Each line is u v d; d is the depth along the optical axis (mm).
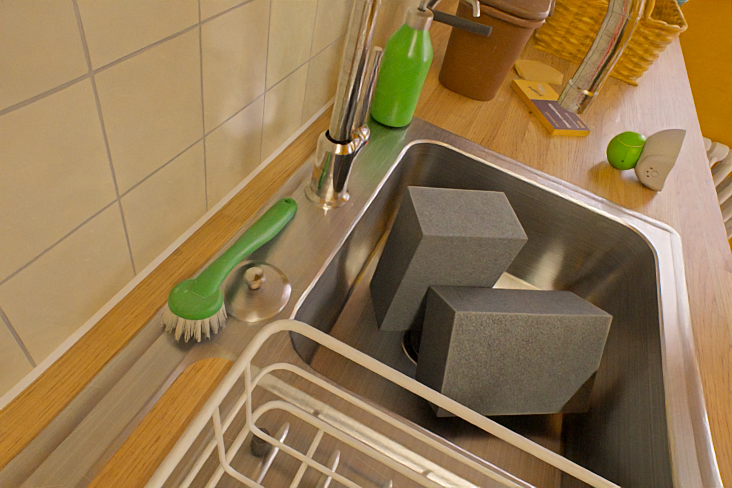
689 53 1572
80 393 339
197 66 359
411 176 713
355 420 372
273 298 422
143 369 361
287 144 593
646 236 635
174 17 313
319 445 359
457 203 546
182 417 346
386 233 770
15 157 250
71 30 247
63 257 317
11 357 314
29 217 276
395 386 589
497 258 551
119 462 318
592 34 963
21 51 229
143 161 350
